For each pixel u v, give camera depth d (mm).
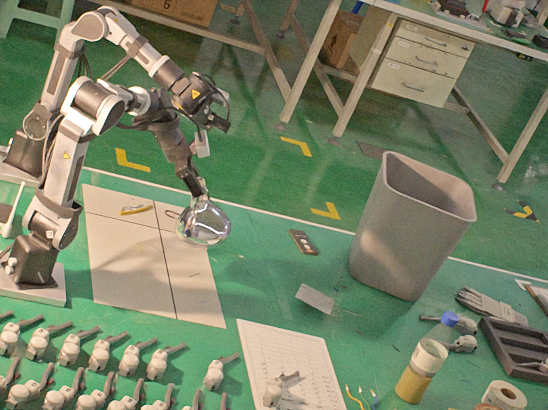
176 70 2467
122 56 5669
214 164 5017
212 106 5571
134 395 2108
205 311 2463
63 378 2093
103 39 5763
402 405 2452
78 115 2113
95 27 2452
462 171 6140
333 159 5591
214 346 2366
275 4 7441
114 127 4946
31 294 2246
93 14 2445
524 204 6070
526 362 2819
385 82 5631
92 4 6126
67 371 2115
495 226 5657
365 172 5607
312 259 2862
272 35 6872
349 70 6621
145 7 6203
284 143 5525
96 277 2413
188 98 2460
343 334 2608
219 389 2246
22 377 2053
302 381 2378
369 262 2817
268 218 2962
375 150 5908
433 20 5438
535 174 6552
